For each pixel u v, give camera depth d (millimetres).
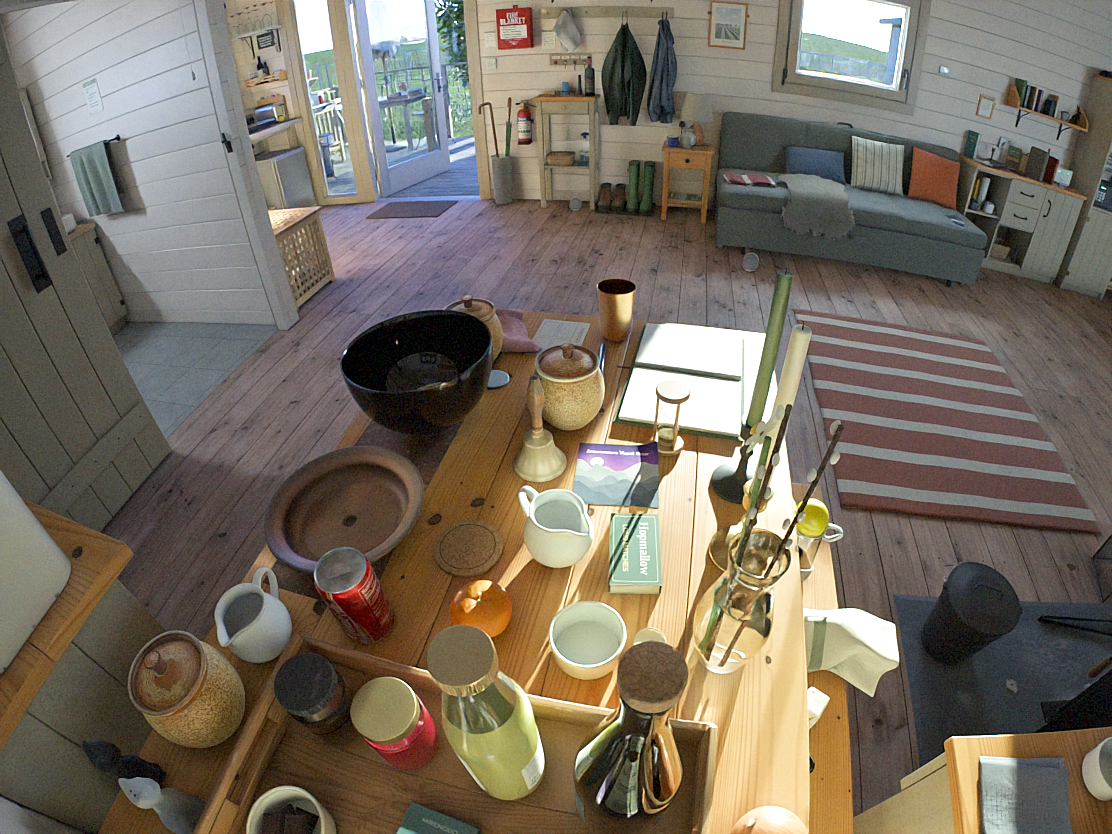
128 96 1987
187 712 423
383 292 3055
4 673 366
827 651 805
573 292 2953
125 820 393
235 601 567
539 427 783
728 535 706
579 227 3789
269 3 3457
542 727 519
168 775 445
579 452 853
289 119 4142
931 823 531
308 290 2999
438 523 747
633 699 244
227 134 2047
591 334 1130
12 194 1082
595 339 1115
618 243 3527
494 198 4441
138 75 1907
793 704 531
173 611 1411
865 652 790
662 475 812
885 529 1635
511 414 930
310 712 436
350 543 704
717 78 3450
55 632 416
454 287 3054
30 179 1132
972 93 2974
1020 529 1582
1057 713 943
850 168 3437
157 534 1648
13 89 963
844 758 723
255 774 443
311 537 711
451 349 960
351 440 886
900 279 3192
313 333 2715
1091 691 832
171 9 1678
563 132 3959
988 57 2761
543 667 581
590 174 3918
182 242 2558
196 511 1740
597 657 583
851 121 3404
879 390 2221
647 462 833
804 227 3107
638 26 3311
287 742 490
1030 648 1228
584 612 608
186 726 422
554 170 4184
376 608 571
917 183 3215
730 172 3494
